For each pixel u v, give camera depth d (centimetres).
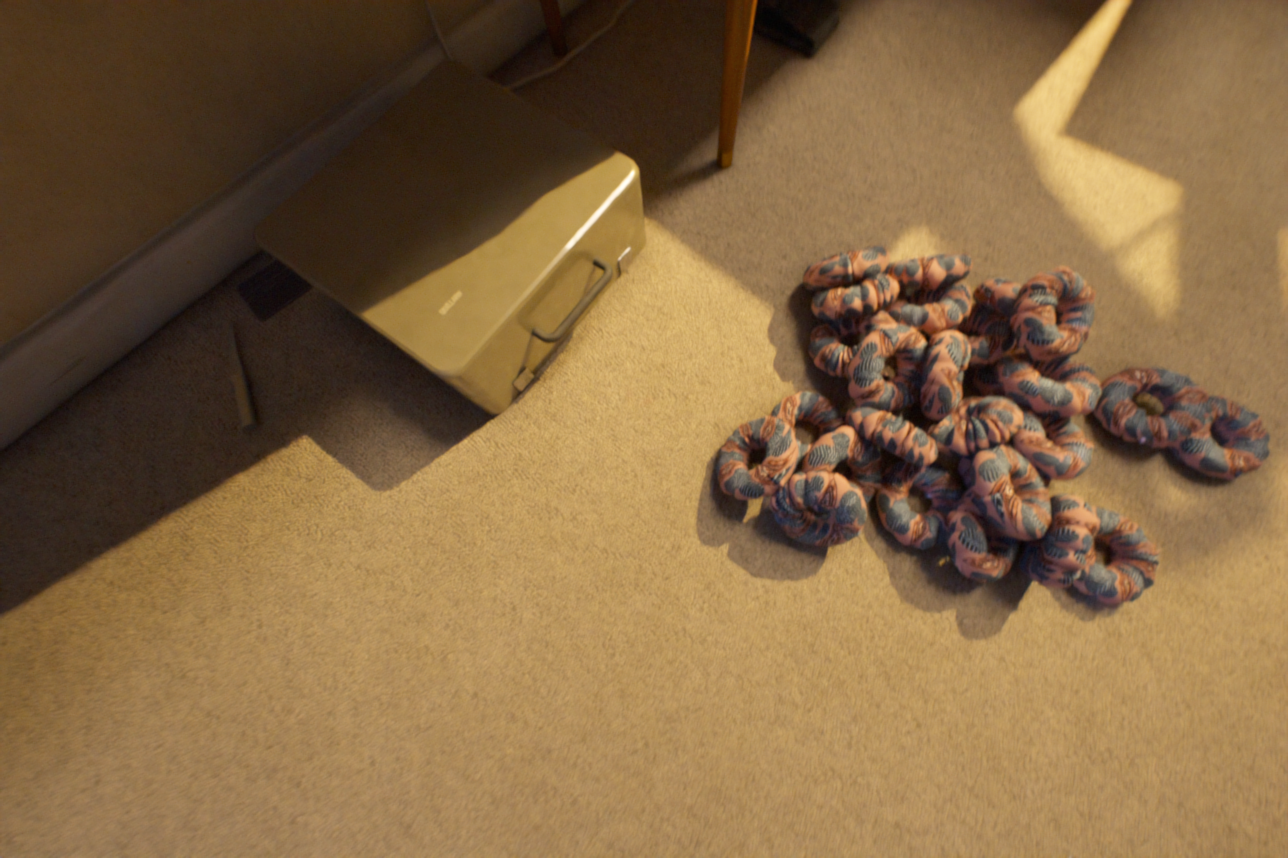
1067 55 73.5
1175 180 66.6
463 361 46.6
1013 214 65.4
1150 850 45.0
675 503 54.8
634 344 60.6
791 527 50.4
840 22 76.1
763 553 53.1
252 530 54.6
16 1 39.7
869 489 51.5
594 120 71.0
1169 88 71.3
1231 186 66.2
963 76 72.5
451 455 56.8
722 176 67.8
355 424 58.0
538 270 49.3
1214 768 46.8
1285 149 67.9
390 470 56.4
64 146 46.6
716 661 50.1
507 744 48.2
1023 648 50.1
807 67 73.5
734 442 53.4
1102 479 55.0
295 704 49.5
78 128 46.6
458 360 46.5
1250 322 60.3
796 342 60.4
